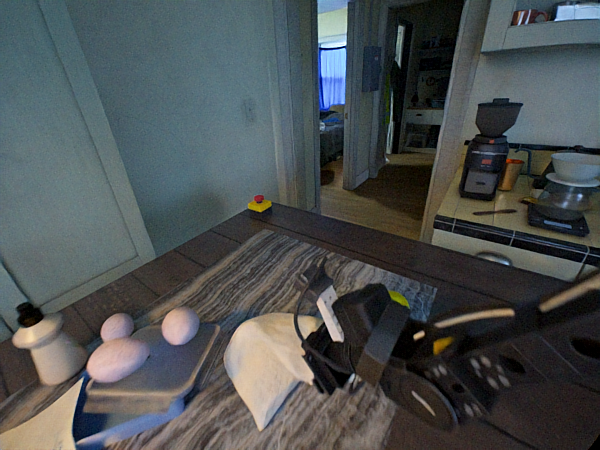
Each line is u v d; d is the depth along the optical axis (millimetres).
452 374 221
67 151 750
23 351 564
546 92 1046
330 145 4272
